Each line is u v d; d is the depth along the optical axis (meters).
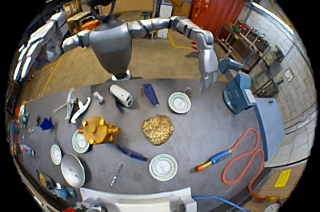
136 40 2.123
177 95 0.417
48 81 1.340
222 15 1.829
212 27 2.394
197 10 2.316
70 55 1.783
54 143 0.253
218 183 0.280
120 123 0.352
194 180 0.288
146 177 0.281
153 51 1.944
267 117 0.455
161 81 0.456
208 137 0.366
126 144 0.323
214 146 0.352
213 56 0.262
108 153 0.299
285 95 0.920
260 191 0.146
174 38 2.366
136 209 0.193
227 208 0.176
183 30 0.273
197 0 1.959
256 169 0.298
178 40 2.335
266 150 0.352
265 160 0.333
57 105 0.333
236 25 1.820
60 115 0.317
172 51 2.023
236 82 0.384
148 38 2.214
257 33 1.179
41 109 0.294
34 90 1.135
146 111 0.385
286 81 0.813
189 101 0.401
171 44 2.172
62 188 0.143
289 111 0.796
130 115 0.370
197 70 1.836
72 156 0.238
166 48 2.054
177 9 2.566
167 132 0.324
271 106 0.527
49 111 0.307
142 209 0.196
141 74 1.613
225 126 0.396
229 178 0.289
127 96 0.325
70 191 0.168
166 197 0.237
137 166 0.295
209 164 0.318
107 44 0.326
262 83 1.714
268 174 0.226
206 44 0.242
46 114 0.295
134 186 0.260
